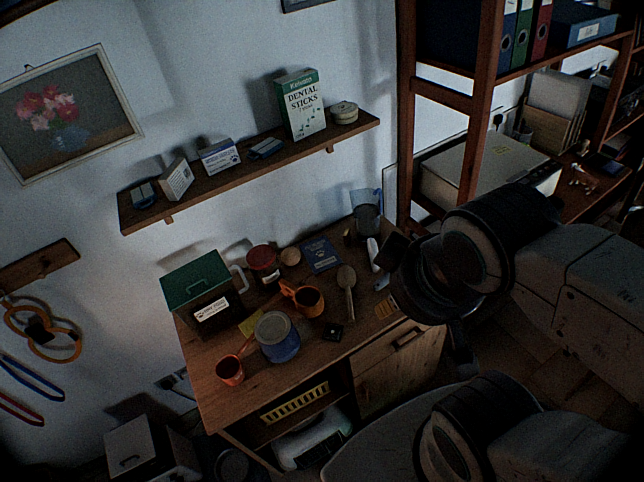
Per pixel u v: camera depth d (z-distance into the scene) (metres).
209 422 0.799
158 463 1.184
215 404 0.831
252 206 1.043
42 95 0.619
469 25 0.772
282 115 0.835
